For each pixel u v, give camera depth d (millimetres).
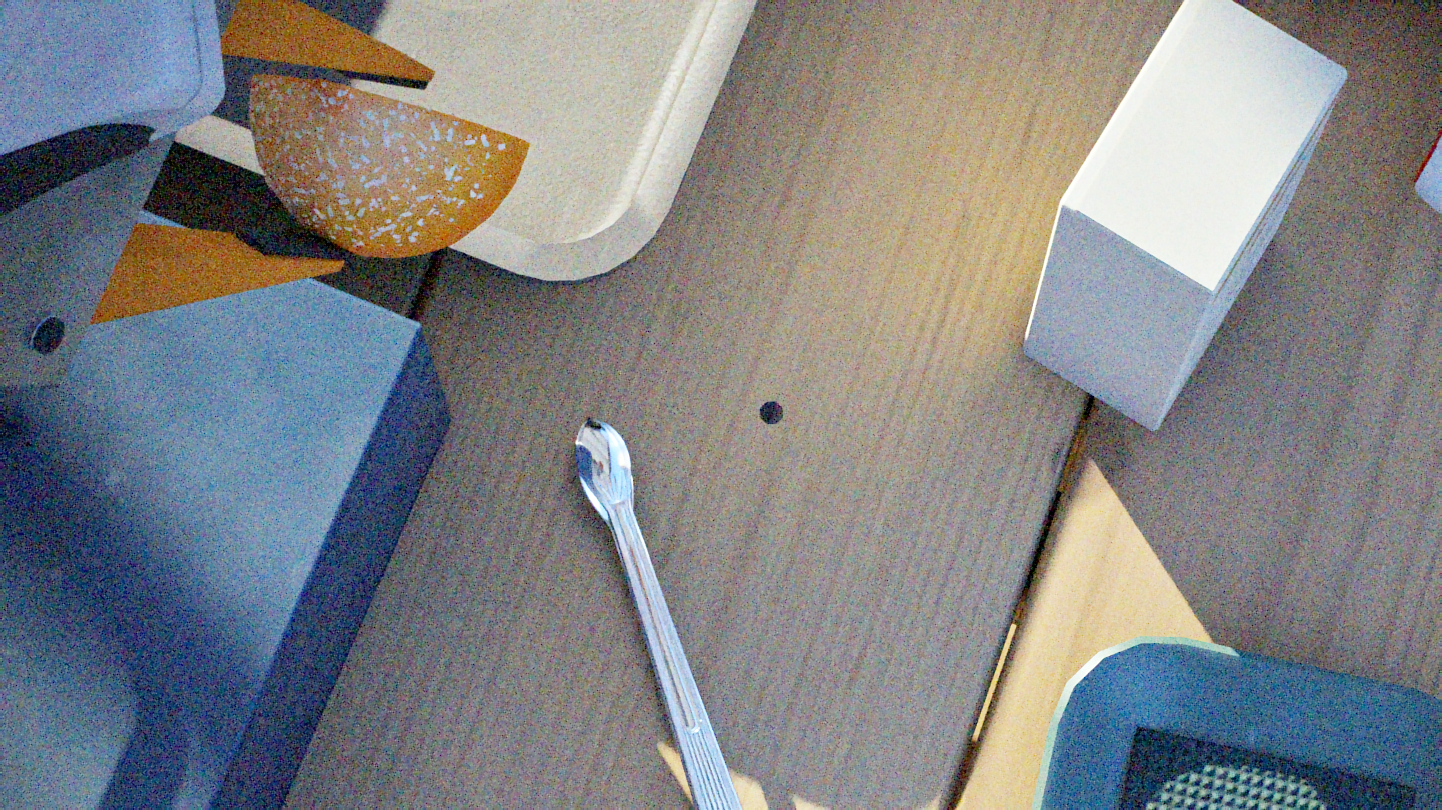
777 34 956
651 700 922
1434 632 934
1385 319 949
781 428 937
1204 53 828
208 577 837
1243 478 939
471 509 929
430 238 698
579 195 942
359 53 667
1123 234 819
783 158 950
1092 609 931
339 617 889
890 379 940
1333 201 954
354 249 703
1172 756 920
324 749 916
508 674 922
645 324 940
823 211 948
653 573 902
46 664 832
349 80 945
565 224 941
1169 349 870
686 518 931
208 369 846
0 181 475
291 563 839
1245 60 828
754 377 939
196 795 828
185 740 830
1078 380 936
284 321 849
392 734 918
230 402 845
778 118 952
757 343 940
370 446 846
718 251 945
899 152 952
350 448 844
